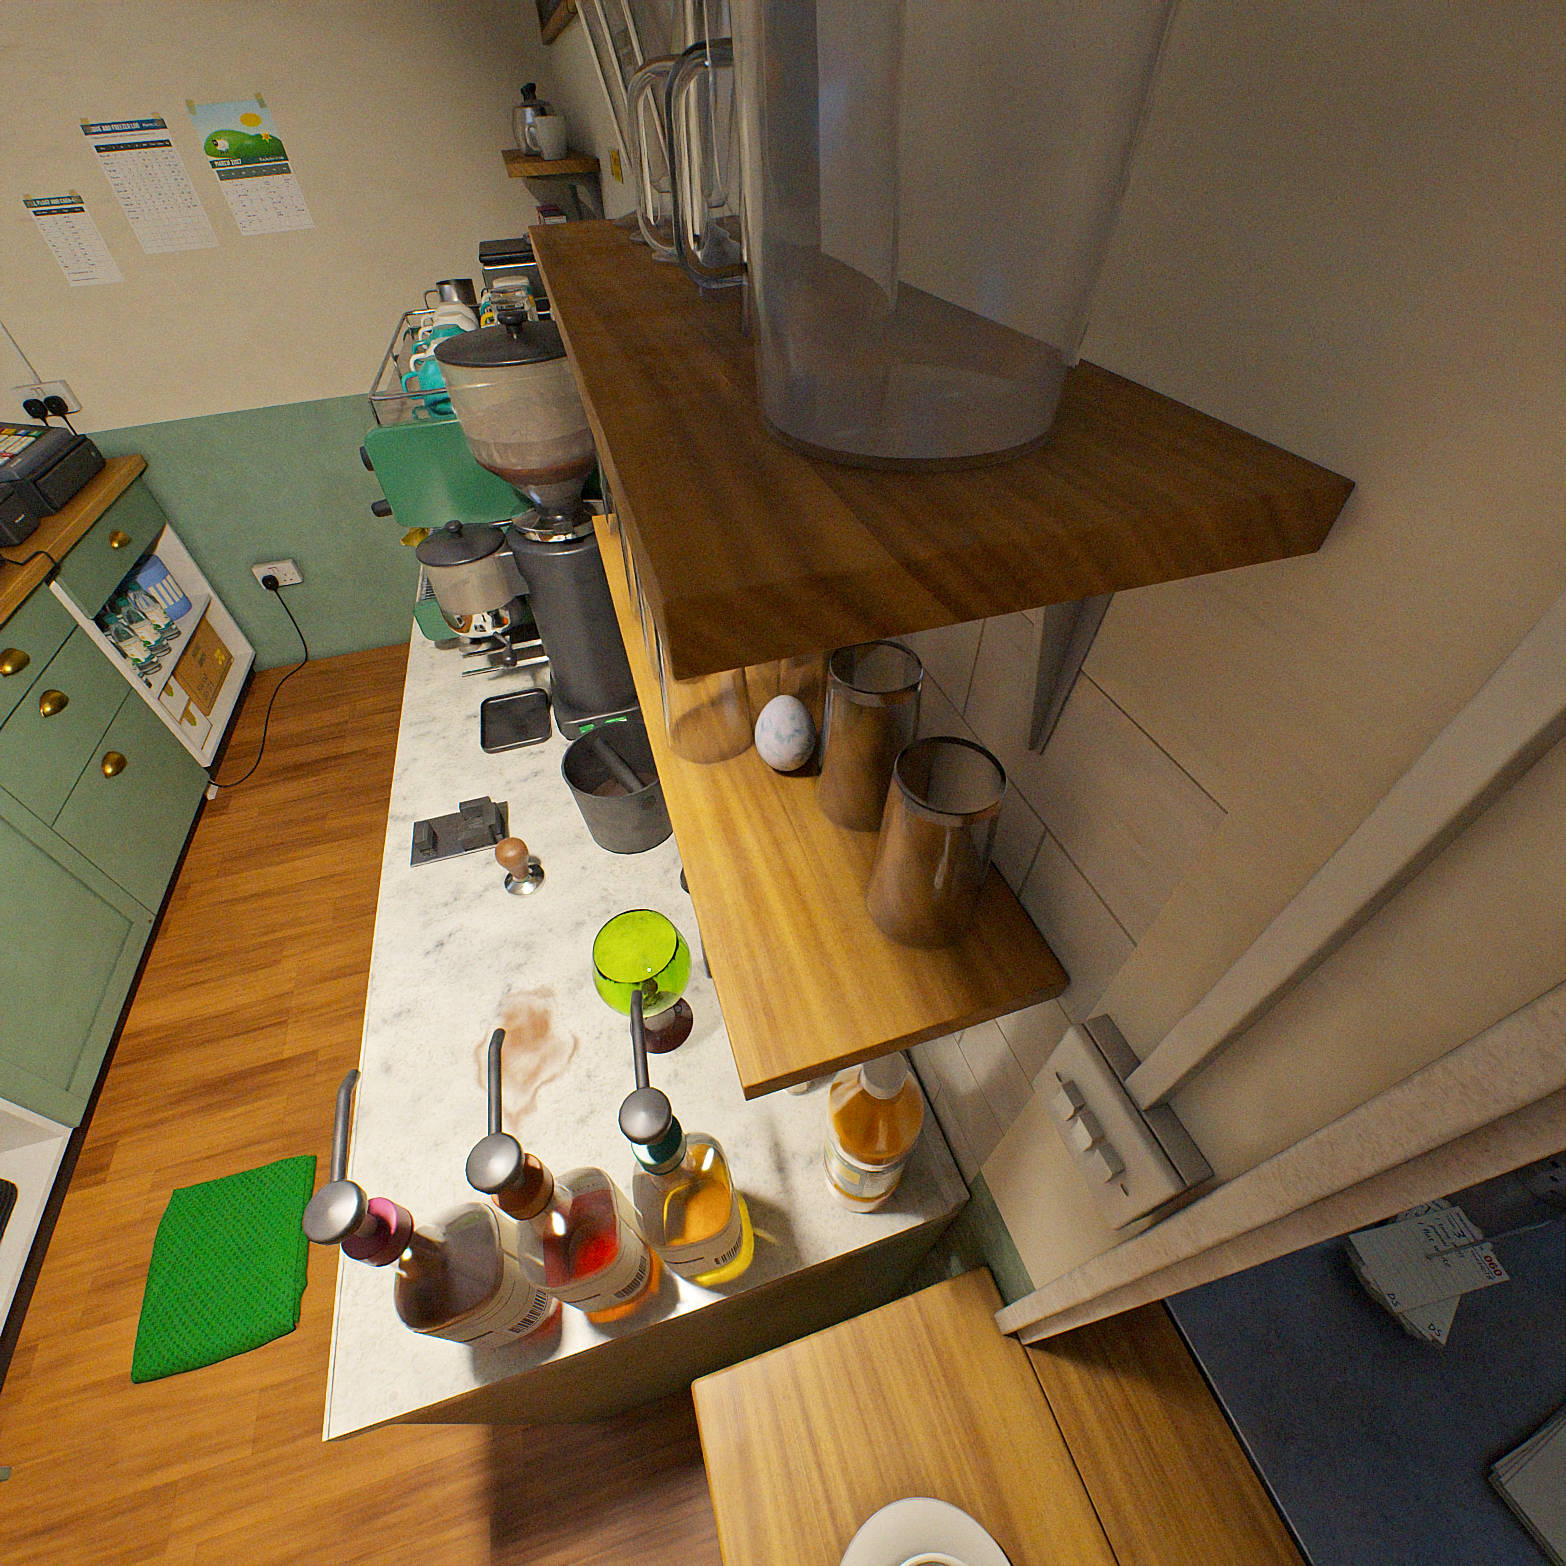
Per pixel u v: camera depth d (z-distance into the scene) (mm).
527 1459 1183
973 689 428
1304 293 188
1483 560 163
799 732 480
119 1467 1169
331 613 2827
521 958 893
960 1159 665
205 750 2368
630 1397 1062
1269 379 204
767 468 199
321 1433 1207
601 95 1236
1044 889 401
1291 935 225
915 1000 388
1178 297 227
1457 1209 640
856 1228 671
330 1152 1551
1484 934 182
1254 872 253
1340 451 190
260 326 2133
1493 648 166
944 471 195
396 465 1076
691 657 160
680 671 162
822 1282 763
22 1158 1435
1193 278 220
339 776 2427
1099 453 202
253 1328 1286
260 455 2372
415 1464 1178
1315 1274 630
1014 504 178
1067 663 329
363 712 2678
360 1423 573
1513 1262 628
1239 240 202
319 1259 1402
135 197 1849
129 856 1847
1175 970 307
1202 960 289
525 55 1900
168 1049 1728
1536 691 147
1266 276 197
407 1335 617
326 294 2131
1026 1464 547
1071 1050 364
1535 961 171
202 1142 1568
